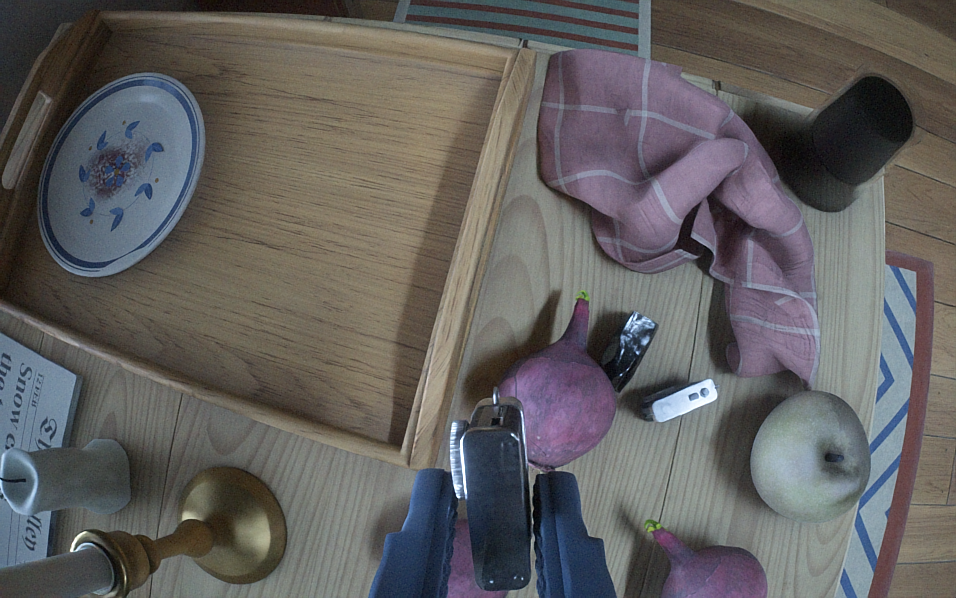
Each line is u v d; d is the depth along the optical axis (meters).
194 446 0.397
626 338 0.370
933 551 0.981
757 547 0.360
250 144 0.443
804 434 0.316
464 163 0.429
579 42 1.315
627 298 0.409
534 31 1.327
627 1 1.340
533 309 0.410
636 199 0.372
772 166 0.410
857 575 0.987
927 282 1.135
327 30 0.436
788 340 0.354
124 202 0.431
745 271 0.378
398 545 0.126
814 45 1.303
